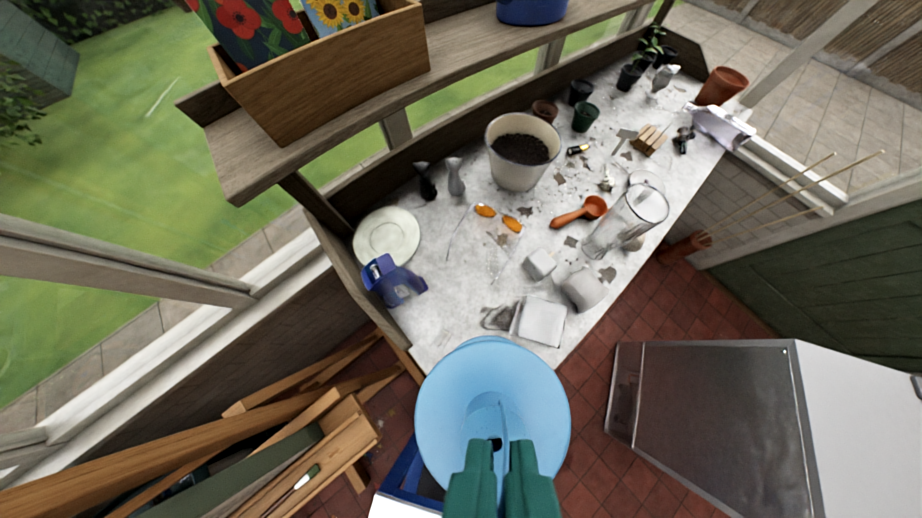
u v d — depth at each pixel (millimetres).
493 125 537
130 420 495
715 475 544
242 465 286
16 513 123
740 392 563
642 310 1339
